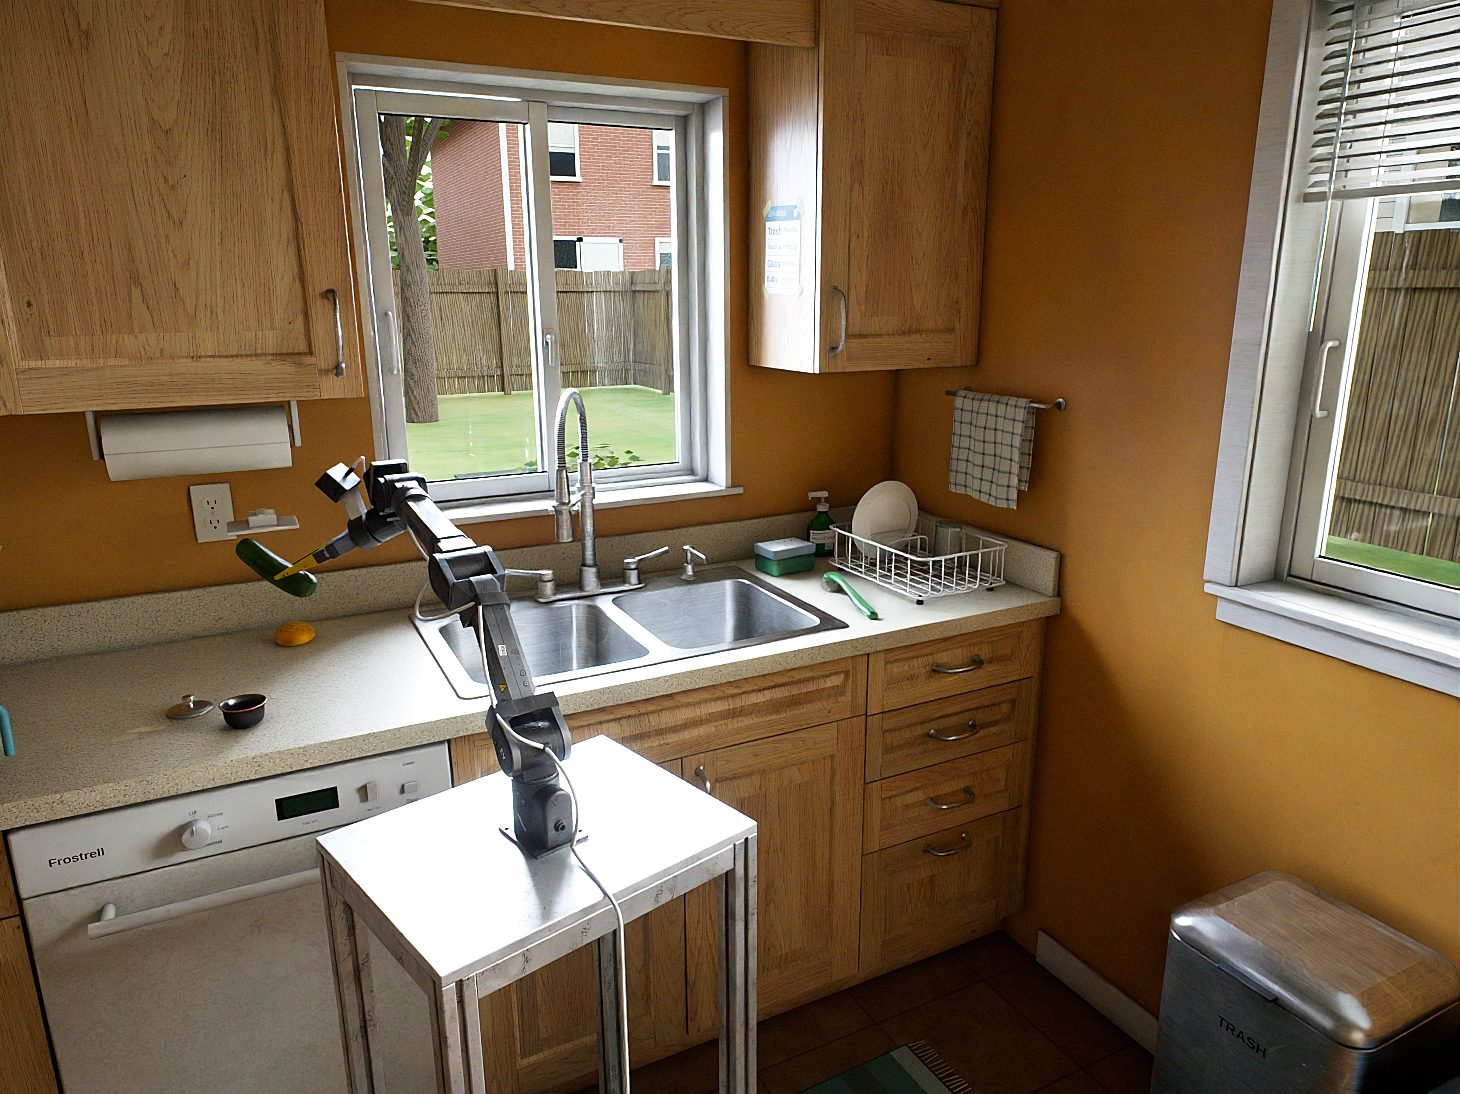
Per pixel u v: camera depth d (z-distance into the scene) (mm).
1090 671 2121
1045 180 2065
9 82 1401
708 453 2506
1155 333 1869
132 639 1901
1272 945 1506
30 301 1471
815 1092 1987
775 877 2020
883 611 2085
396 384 2135
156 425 1646
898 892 2196
